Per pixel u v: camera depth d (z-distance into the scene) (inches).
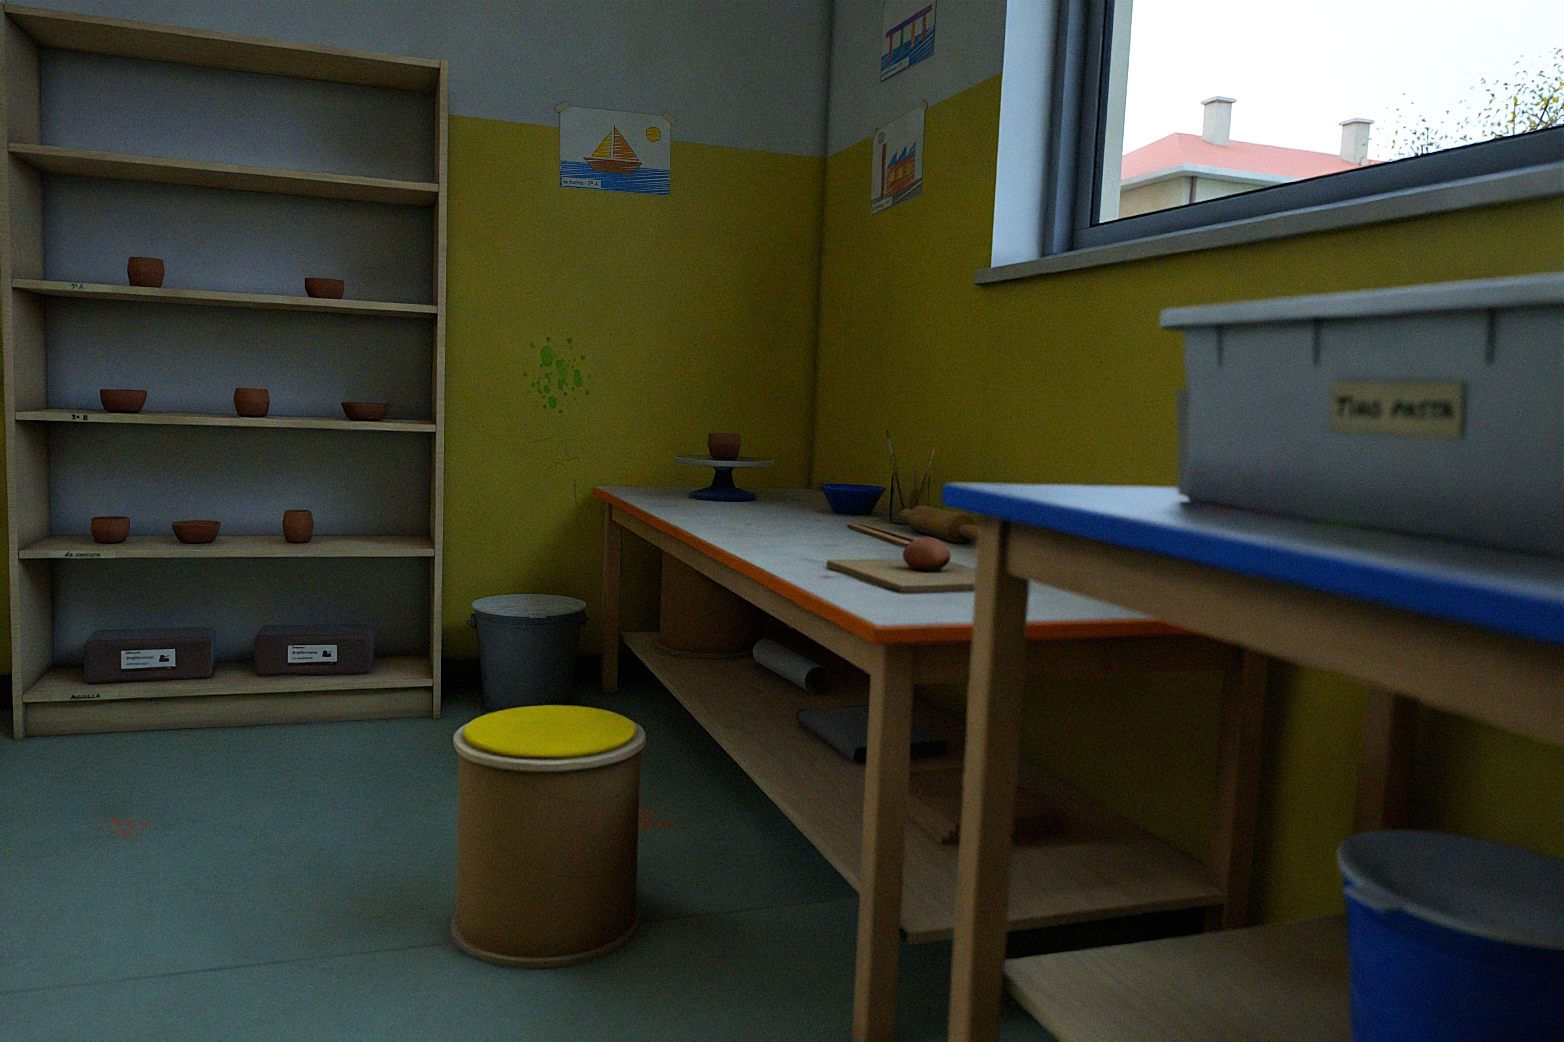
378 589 119.19
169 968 63.18
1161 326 43.49
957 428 100.16
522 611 113.65
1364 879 39.10
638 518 102.22
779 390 131.42
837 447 126.20
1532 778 50.24
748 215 127.95
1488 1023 36.34
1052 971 49.18
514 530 123.41
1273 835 64.69
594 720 70.92
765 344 130.26
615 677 124.01
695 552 89.88
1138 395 76.38
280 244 112.59
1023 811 71.18
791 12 127.02
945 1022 61.10
